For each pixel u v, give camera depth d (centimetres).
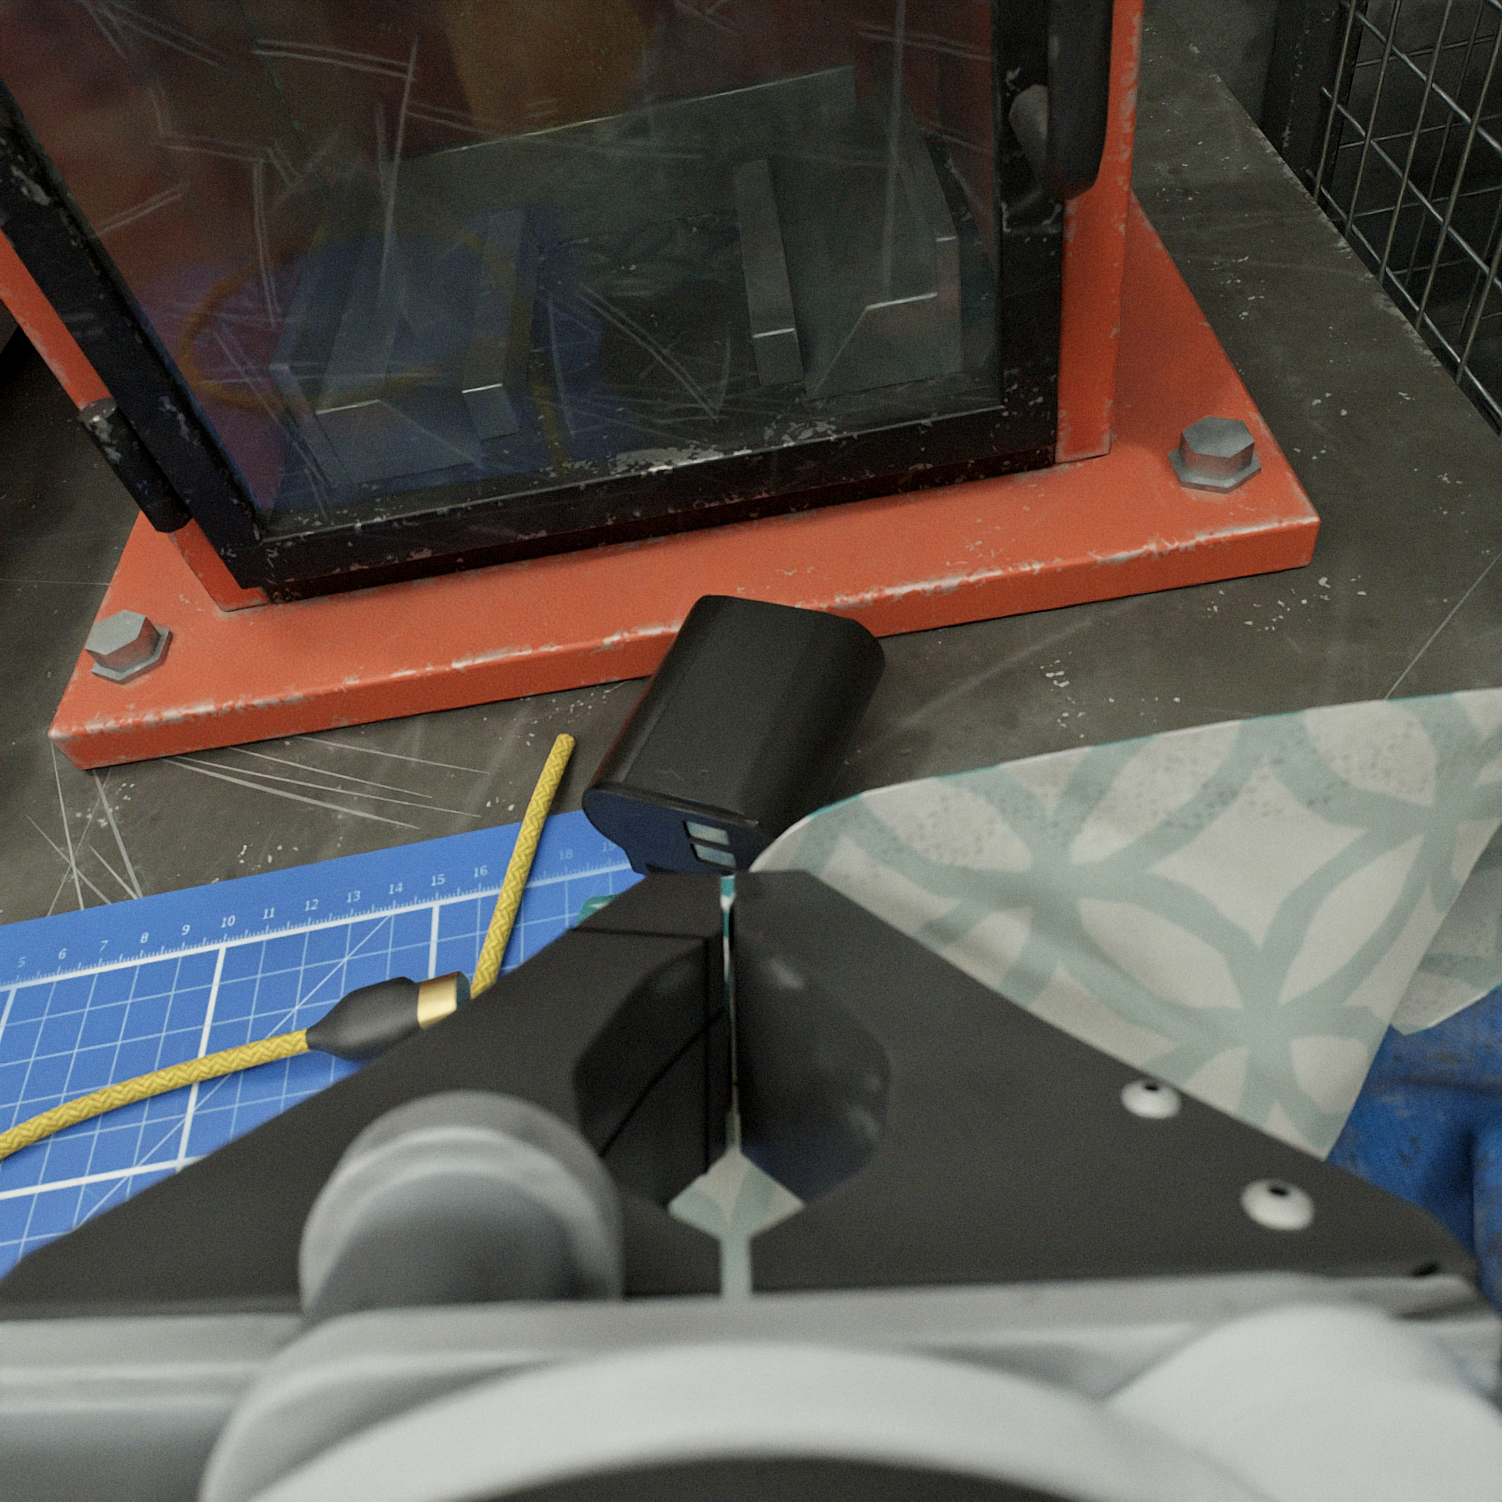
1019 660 28.7
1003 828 14.8
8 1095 25.5
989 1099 8.8
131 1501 5.7
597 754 29.1
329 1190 6.1
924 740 27.7
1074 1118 8.5
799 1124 11.8
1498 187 63.7
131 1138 24.3
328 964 26.2
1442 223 49.0
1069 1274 6.8
